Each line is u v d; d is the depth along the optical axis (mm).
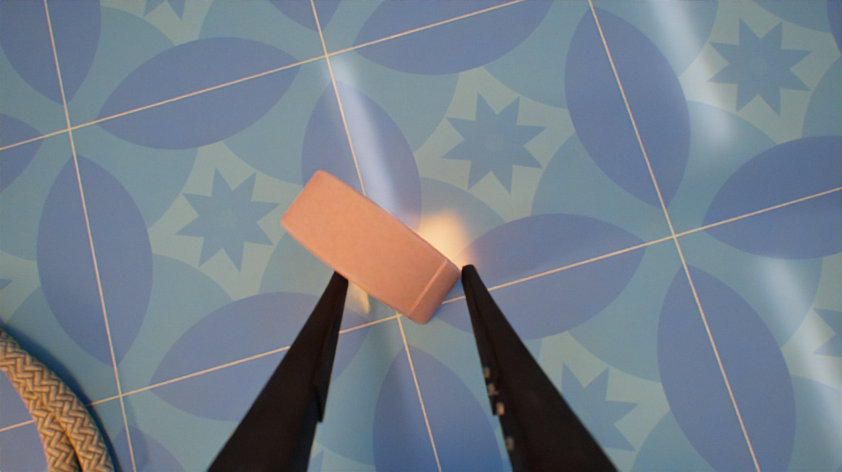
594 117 211
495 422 196
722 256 202
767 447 192
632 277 202
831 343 196
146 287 208
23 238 213
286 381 109
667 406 195
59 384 194
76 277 210
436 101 215
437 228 207
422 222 208
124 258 210
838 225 202
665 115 210
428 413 198
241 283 207
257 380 202
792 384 194
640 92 212
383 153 213
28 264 212
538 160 210
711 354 197
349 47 219
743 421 193
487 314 137
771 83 211
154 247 211
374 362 201
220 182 213
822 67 211
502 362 116
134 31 224
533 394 104
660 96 212
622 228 205
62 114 220
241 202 212
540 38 217
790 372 195
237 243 210
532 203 207
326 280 206
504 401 106
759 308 199
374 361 201
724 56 213
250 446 90
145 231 212
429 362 200
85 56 223
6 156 218
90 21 226
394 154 212
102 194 214
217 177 214
